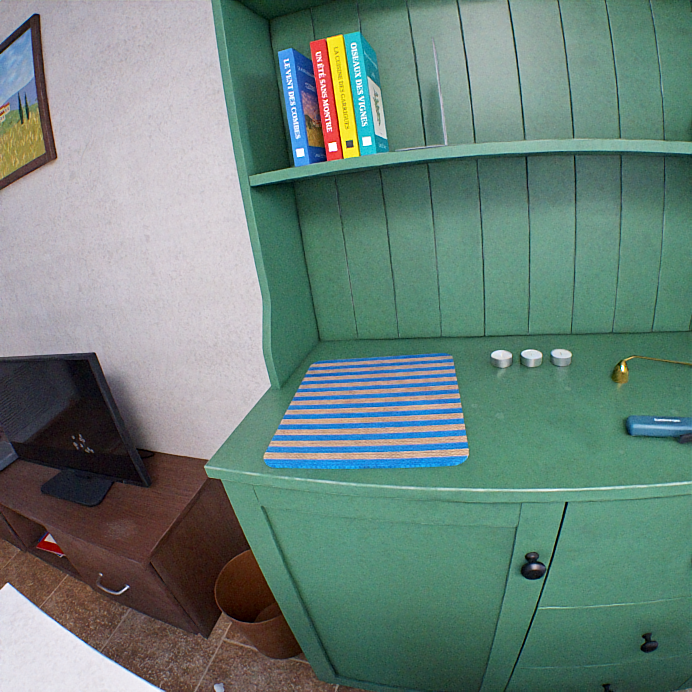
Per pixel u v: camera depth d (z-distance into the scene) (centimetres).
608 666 56.0
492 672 63.6
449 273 77.3
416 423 55.7
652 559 42.3
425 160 55.1
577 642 53.7
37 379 94.9
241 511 56.9
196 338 103.9
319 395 67.0
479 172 67.9
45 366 91.6
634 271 67.0
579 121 59.2
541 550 45.8
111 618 108.6
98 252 101.1
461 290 78.1
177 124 80.3
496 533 47.2
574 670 58.4
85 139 87.2
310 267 84.2
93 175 91.2
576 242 68.2
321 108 54.2
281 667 94.2
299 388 70.3
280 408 65.4
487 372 66.9
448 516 46.8
